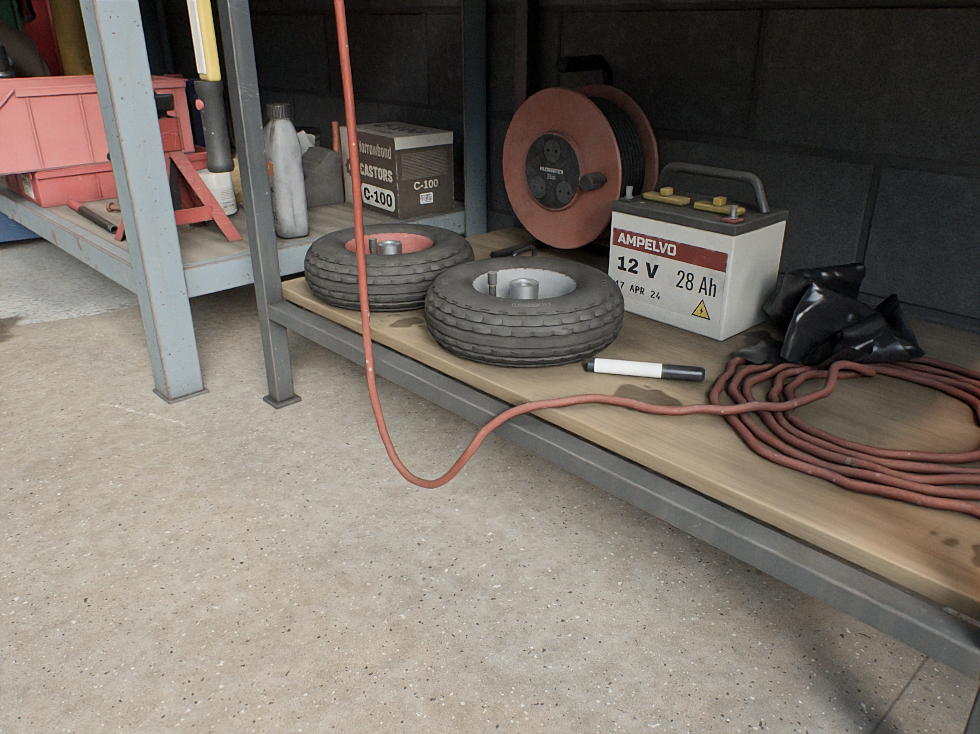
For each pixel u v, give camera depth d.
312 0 1.967
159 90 1.755
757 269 1.026
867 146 1.099
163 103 1.304
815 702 0.731
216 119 1.079
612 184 1.178
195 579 0.895
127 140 1.136
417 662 0.778
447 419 1.250
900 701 0.732
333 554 0.936
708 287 1.010
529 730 0.704
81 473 1.105
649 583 0.886
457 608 0.849
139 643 0.803
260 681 0.757
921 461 0.743
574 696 0.739
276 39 2.139
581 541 0.957
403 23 1.739
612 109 1.223
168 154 1.348
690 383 0.905
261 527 0.986
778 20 1.139
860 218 1.134
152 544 0.955
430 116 1.762
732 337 1.034
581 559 0.926
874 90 1.072
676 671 0.767
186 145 1.833
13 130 1.580
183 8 2.485
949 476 0.702
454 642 0.803
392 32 1.775
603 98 1.252
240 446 1.173
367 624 0.828
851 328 0.897
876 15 1.044
